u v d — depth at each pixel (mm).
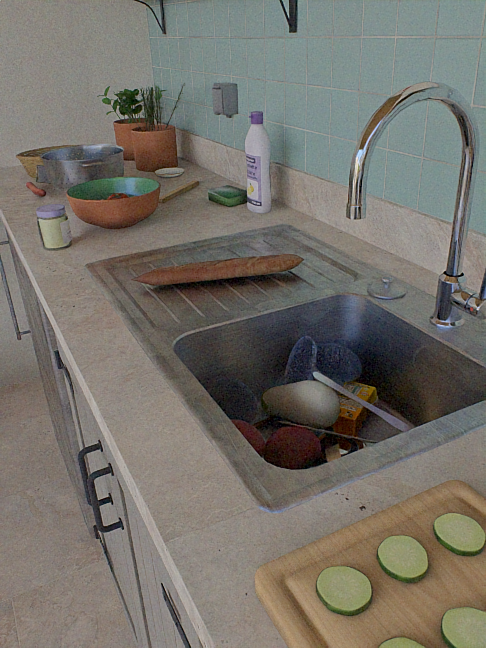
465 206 818
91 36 2084
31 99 2079
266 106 1525
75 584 1573
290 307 994
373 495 593
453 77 961
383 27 1076
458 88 957
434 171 1049
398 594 466
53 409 1760
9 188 1832
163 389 782
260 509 582
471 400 833
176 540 552
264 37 1452
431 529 523
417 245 1120
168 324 960
